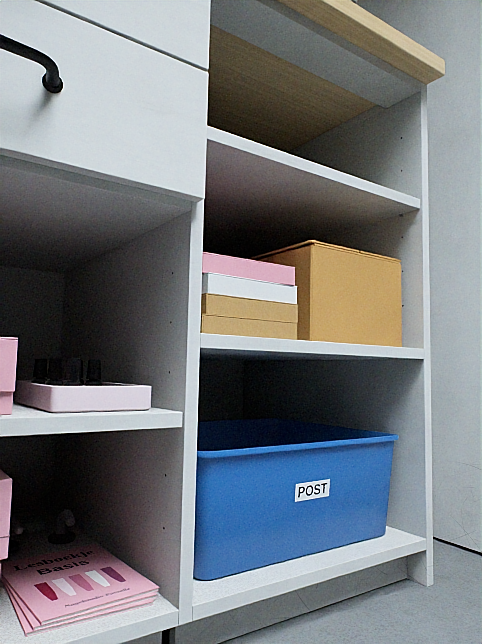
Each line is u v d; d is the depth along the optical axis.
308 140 1.169
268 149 0.708
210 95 0.987
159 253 0.691
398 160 0.955
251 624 0.684
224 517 0.670
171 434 0.625
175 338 0.635
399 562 0.867
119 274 0.807
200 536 0.658
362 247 1.013
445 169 1.122
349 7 0.764
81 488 0.884
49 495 1.021
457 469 1.049
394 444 0.917
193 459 0.604
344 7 0.757
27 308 1.020
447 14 1.146
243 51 0.849
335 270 0.806
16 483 0.987
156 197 0.597
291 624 0.708
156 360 0.675
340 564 0.732
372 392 0.966
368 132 1.021
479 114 1.062
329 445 0.772
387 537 0.853
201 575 0.658
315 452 0.765
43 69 0.510
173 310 0.645
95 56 0.543
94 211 0.638
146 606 0.586
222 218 0.988
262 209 0.928
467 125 1.084
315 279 0.779
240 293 0.695
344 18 0.765
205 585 0.647
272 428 1.142
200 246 0.628
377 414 0.953
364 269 0.846
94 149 0.536
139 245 0.749
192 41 0.617
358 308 0.831
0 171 0.513
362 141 1.033
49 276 1.049
